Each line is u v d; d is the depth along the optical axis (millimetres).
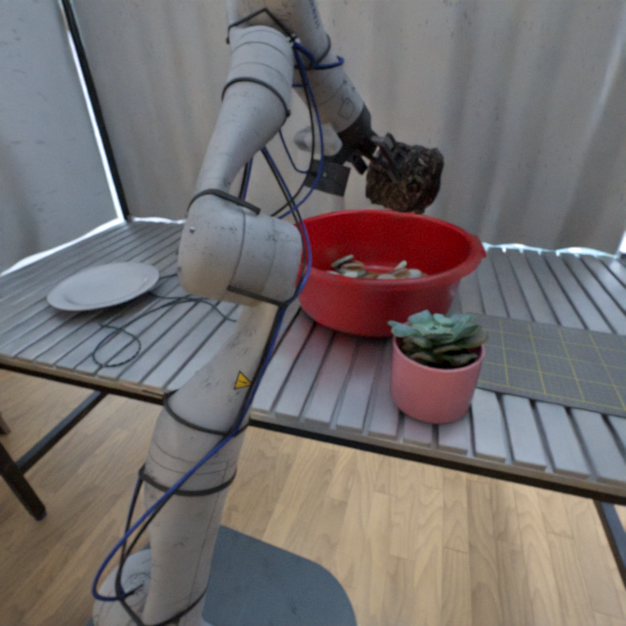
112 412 1469
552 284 832
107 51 1082
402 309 612
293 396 551
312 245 851
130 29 1026
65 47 1067
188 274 314
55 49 1043
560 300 770
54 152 1067
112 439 1354
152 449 360
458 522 1068
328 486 1177
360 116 540
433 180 661
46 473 1237
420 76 905
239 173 1163
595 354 611
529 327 683
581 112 840
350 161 667
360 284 565
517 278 866
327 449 1299
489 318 713
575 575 944
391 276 771
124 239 1152
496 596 910
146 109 1129
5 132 932
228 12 417
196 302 803
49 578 966
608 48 773
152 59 1065
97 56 1091
